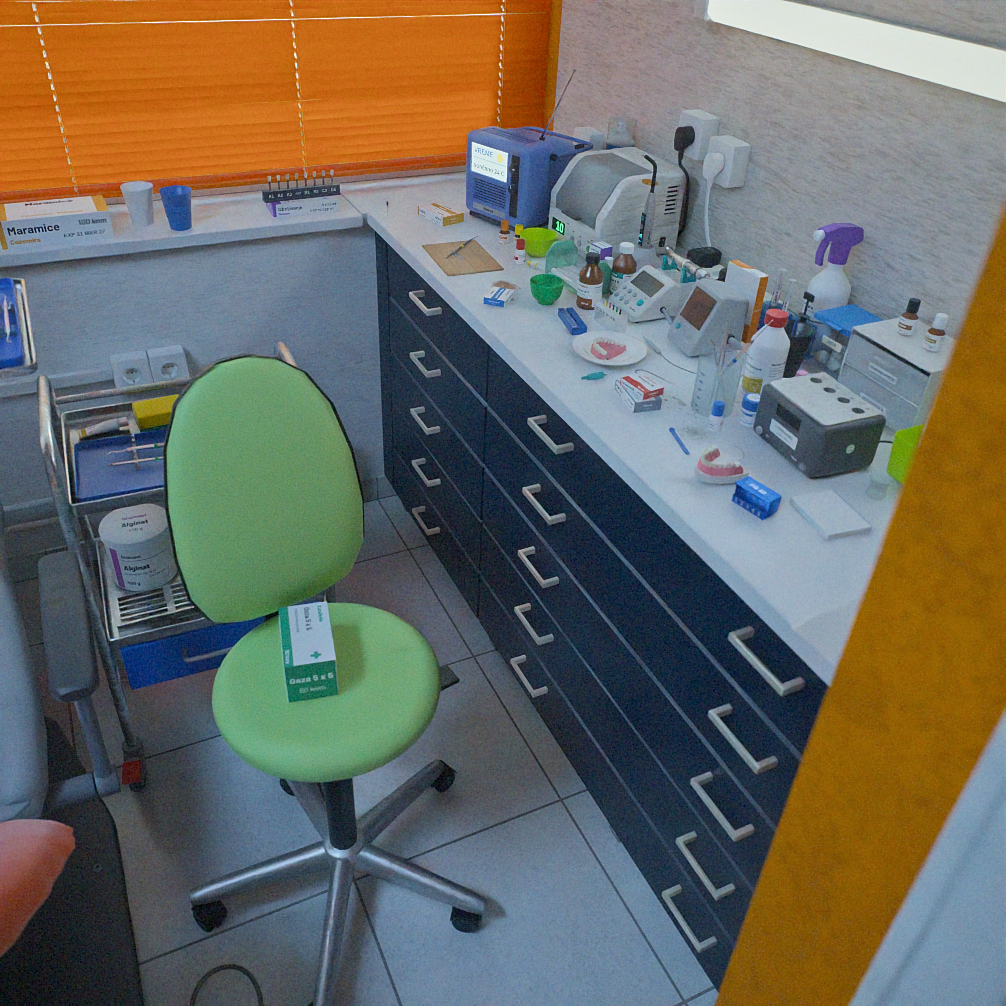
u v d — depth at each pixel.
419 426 2.276
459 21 2.286
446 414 2.081
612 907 1.734
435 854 1.808
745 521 1.264
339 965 1.624
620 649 1.552
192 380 1.292
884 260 1.594
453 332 1.933
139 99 2.073
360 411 2.573
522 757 2.008
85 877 1.702
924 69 1.375
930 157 1.468
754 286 1.661
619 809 1.699
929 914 0.552
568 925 1.702
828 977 0.687
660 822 1.561
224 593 1.381
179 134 2.151
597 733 1.716
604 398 1.527
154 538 1.790
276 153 2.271
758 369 1.505
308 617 1.412
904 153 1.510
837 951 0.670
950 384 0.474
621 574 1.491
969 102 1.387
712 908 1.462
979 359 0.455
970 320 0.455
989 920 0.516
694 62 1.928
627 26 2.109
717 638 1.278
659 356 1.662
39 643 2.224
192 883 1.738
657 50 2.030
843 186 1.640
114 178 2.142
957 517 0.488
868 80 1.543
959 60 1.321
